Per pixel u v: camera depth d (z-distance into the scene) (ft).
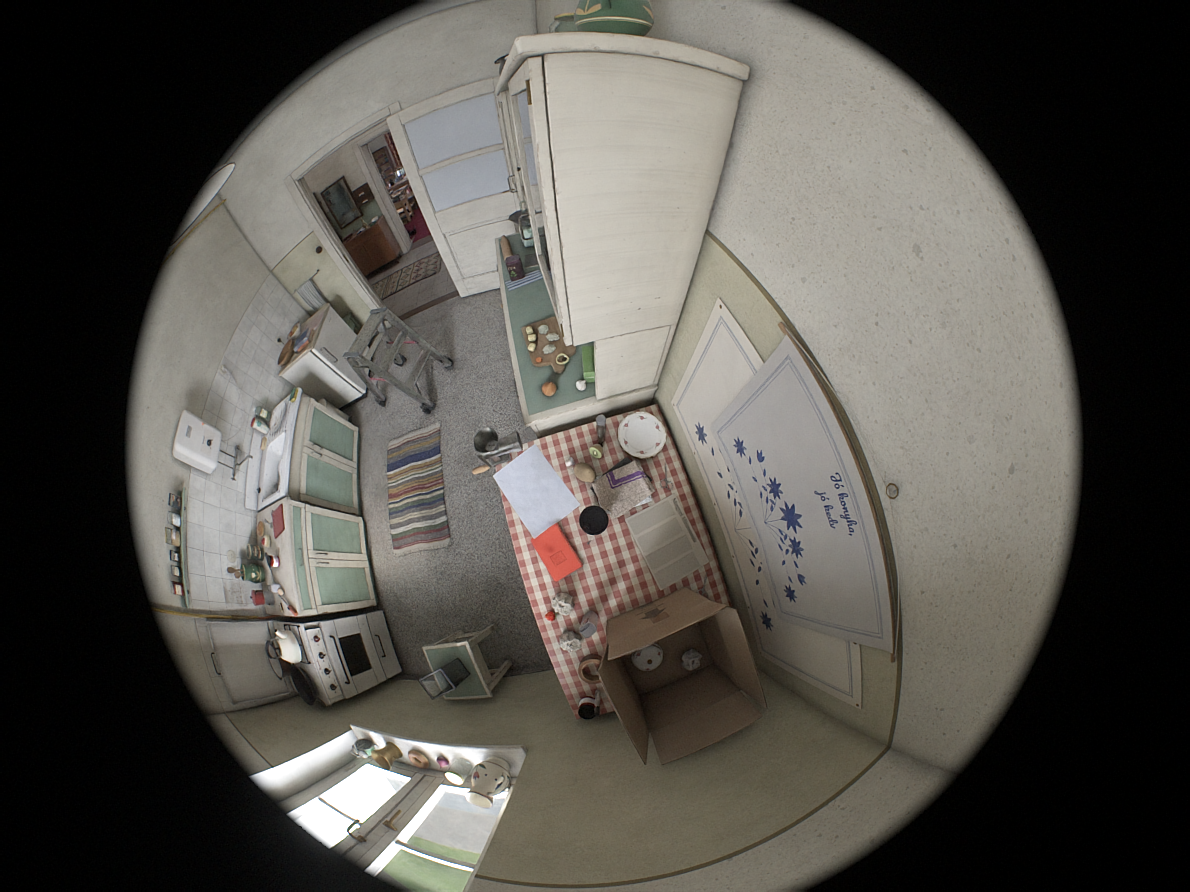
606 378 2.974
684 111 0.624
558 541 3.074
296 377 4.287
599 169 0.943
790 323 1.181
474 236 5.857
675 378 2.942
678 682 2.464
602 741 1.928
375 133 3.000
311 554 3.161
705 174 1.024
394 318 4.818
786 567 1.697
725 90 0.456
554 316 3.820
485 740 2.029
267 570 2.310
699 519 3.196
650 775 1.249
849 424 0.998
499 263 4.354
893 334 0.615
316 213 2.566
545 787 1.217
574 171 0.926
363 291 5.736
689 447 3.139
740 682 1.813
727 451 2.260
